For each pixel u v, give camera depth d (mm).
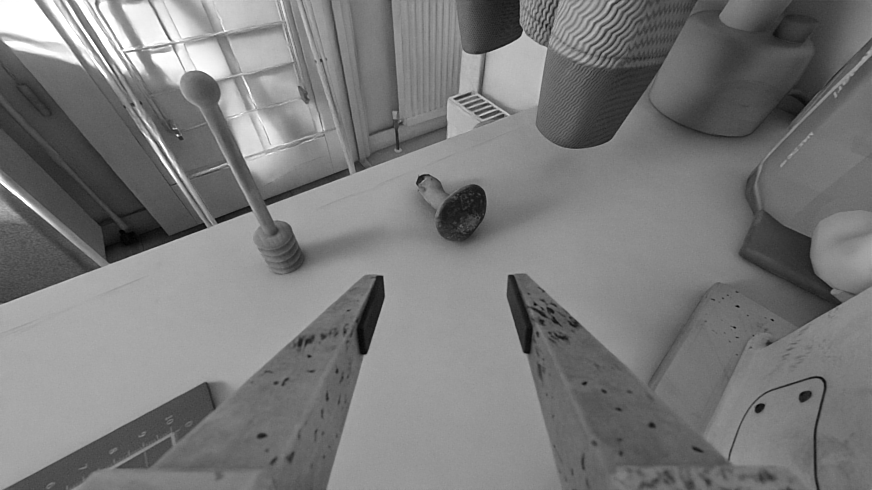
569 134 226
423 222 235
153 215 1278
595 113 218
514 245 226
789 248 223
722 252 230
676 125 333
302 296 195
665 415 62
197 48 1056
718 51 285
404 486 141
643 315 197
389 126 1761
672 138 317
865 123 191
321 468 70
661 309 200
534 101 629
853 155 198
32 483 133
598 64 195
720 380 161
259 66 1188
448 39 1533
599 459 54
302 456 61
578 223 242
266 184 1473
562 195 260
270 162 1422
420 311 192
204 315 184
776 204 238
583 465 61
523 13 262
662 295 206
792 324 182
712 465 53
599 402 65
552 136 232
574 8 186
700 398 156
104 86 990
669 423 60
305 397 67
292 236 196
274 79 1241
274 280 200
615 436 58
